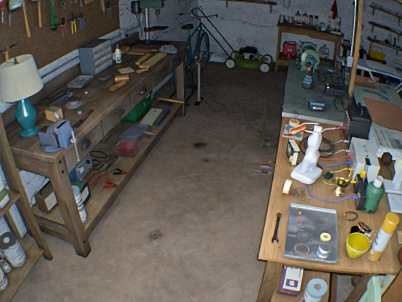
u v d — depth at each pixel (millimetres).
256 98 4438
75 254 2188
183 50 3467
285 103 2283
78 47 2582
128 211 2590
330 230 1262
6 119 1924
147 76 2624
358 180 1420
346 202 1406
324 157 1707
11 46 1790
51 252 2182
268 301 1390
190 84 4837
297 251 1179
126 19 3335
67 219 1966
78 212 2011
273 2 5152
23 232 2271
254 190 2821
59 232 2128
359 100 2551
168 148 3370
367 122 1734
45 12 2036
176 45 3414
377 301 867
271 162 3153
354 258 1128
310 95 2425
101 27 2852
